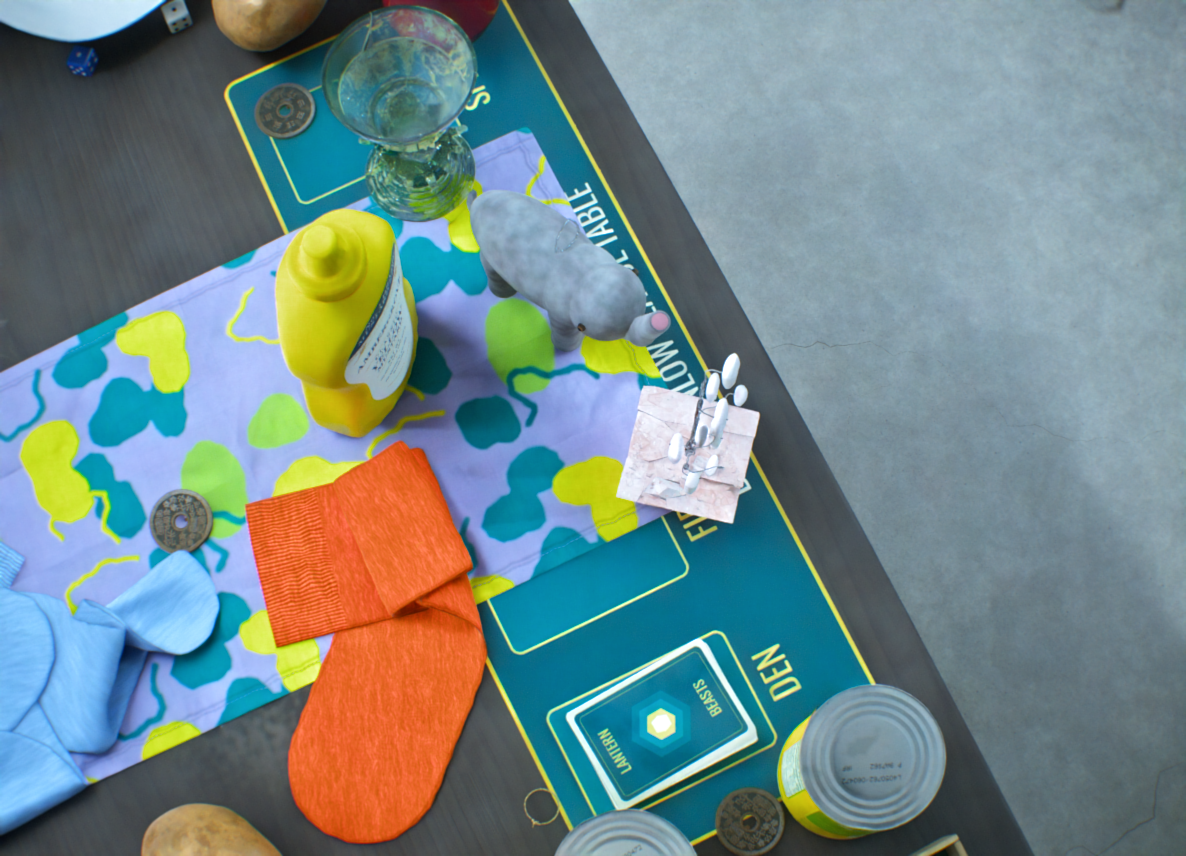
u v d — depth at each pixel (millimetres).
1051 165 1853
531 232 925
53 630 932
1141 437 1760
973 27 1903
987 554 1719
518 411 980
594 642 942
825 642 945
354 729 922
